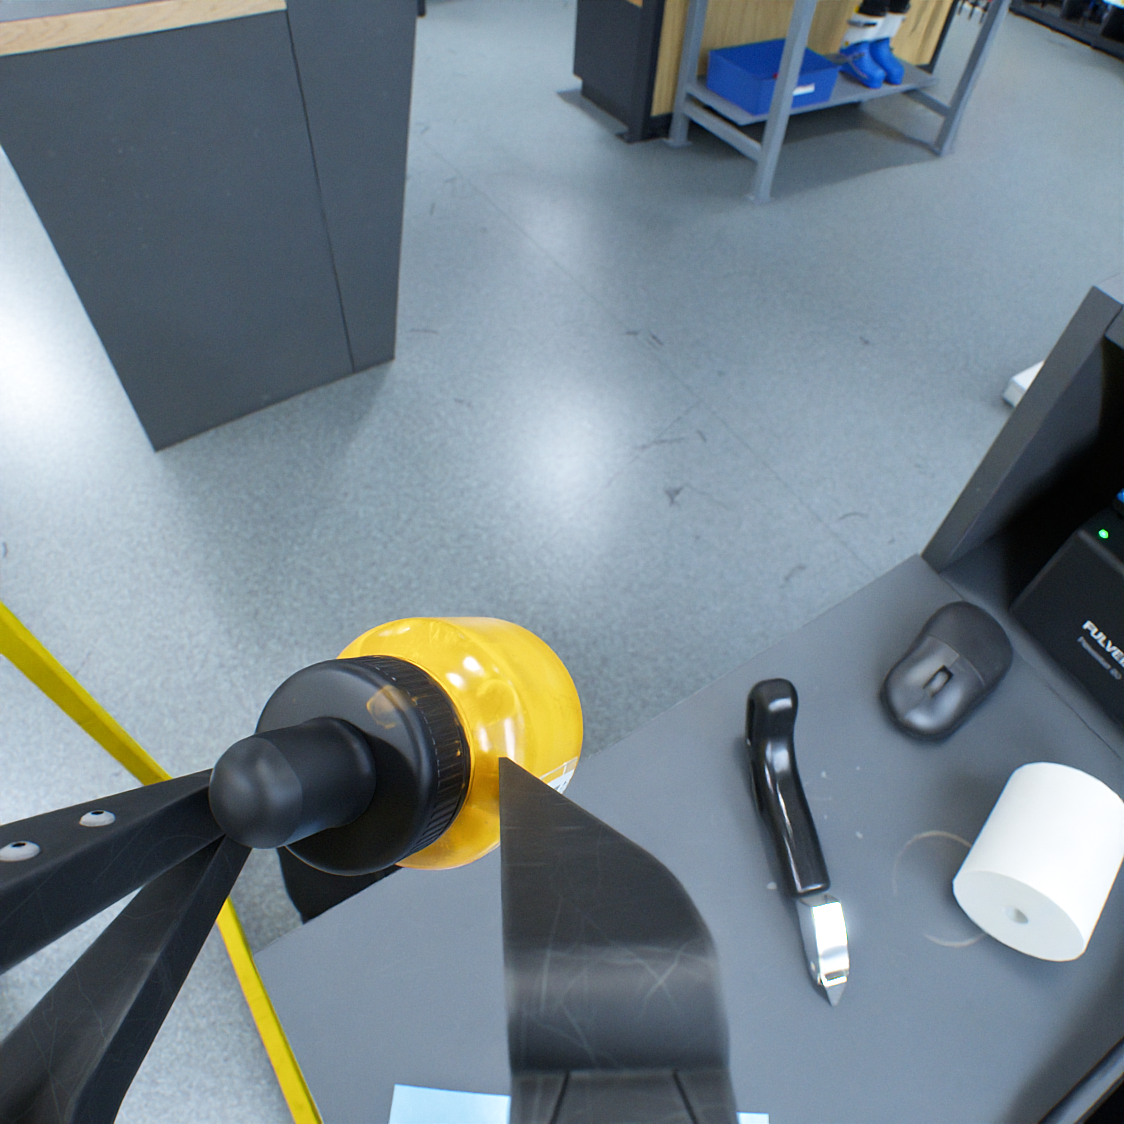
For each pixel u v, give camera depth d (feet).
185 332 5.152
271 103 4.403
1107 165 9.868
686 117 8.792
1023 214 8.803
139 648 4.746
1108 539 1.526
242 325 5.377
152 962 0.341
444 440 5.930
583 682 4.843
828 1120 1.200
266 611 4.971
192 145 4.319
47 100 3.762
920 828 1.501
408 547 5.337
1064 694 1.698
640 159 8.734
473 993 1.284
